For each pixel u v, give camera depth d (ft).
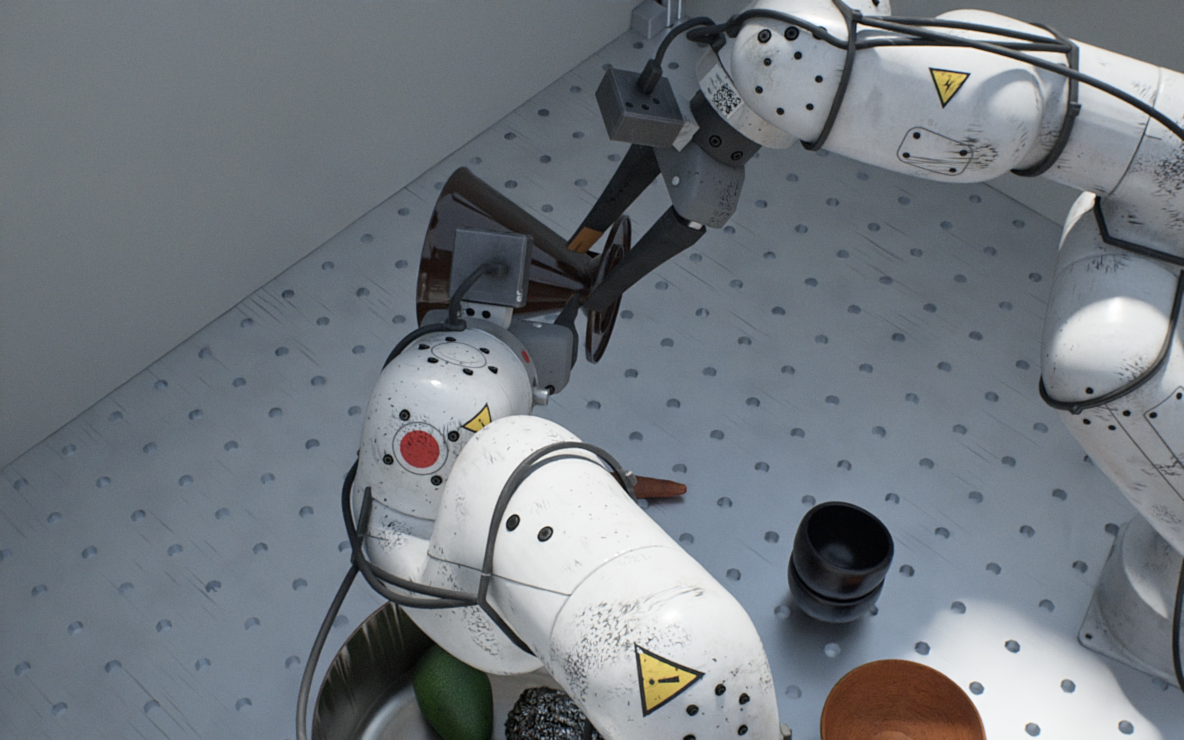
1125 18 4.154
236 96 4.129
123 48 3.739
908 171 2.705
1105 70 2.706
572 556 2.054
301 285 4.681
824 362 4.463
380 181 4.831
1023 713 3.755
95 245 4.044
